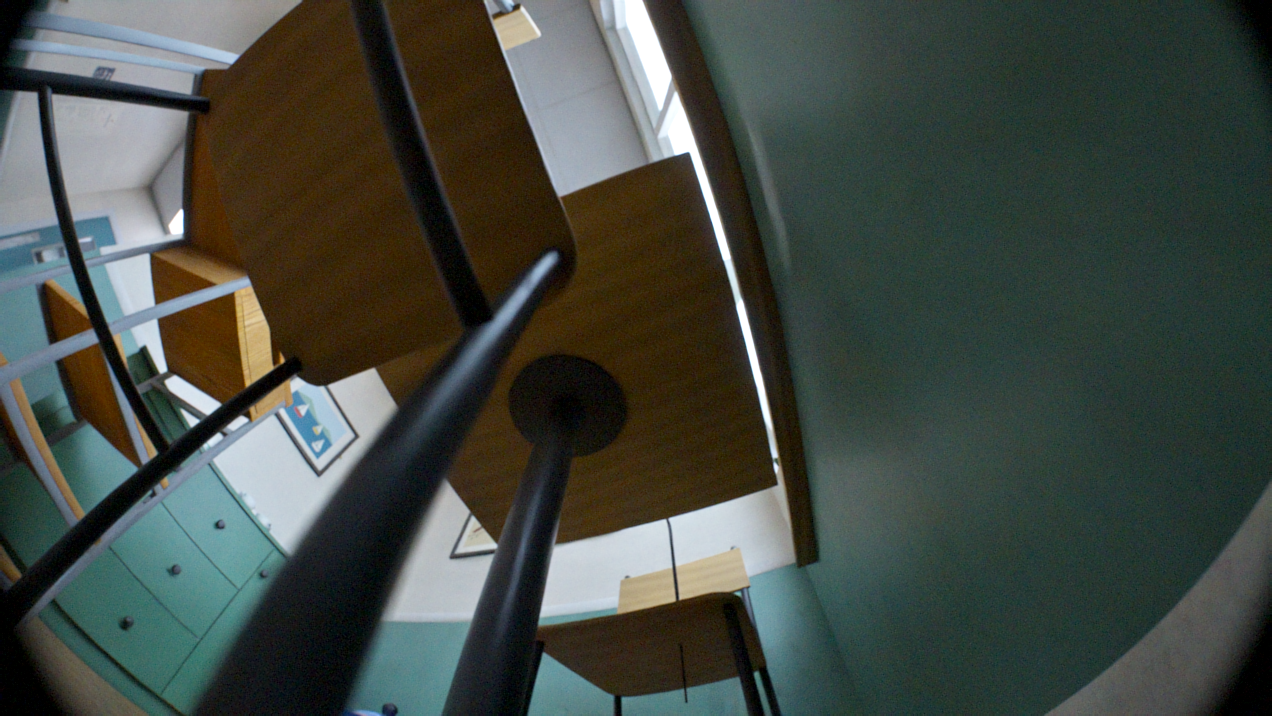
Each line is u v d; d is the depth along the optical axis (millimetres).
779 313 649
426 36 236
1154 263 67
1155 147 53
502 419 678
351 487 54
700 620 509
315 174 270
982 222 158
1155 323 71
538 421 668
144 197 1884
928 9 125
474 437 693
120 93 125
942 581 271
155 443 162
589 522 777
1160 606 56
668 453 710
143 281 878
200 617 580
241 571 803
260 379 284
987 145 134
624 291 597
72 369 353
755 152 475
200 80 556
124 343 762
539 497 418
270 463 1368
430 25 233
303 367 341
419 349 336
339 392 1995
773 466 731
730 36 376
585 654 553
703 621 511
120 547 432
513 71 2003
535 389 646
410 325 327
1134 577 75
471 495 749
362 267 305
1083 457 114
